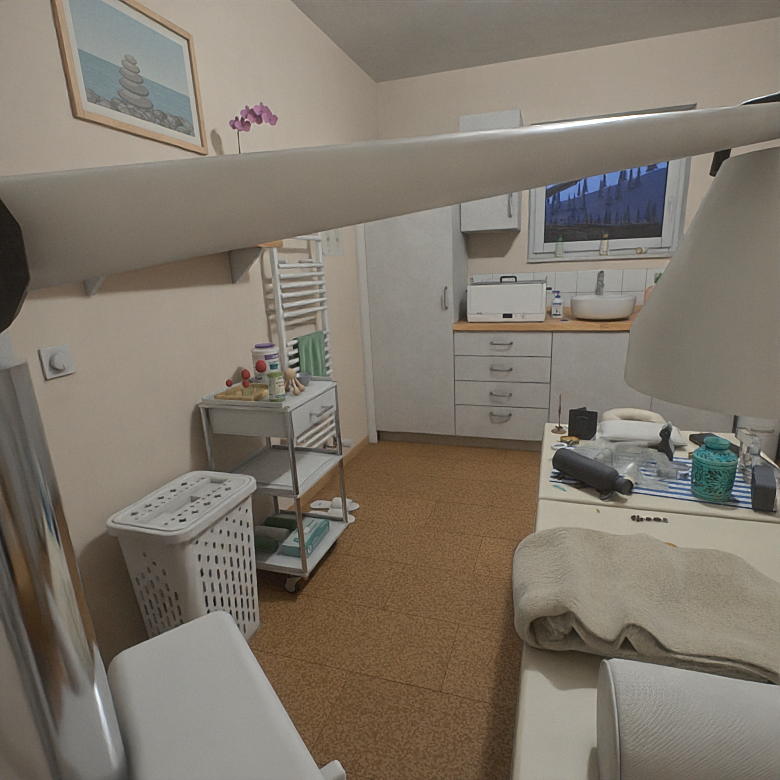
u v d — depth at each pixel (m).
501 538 2.276
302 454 2.155
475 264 3.583
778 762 0.481
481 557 2.136
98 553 1.467
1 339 1.176
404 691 1.480
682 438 1.671
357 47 2.886
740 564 0.900
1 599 0.086
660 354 0.314
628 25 2.755
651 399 2.938
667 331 0.310
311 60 2.570
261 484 1.879
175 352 1.733
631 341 0.355
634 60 2.981
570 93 3.125
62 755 0.098
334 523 2.225
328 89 2.767
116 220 0.090
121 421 1.527
